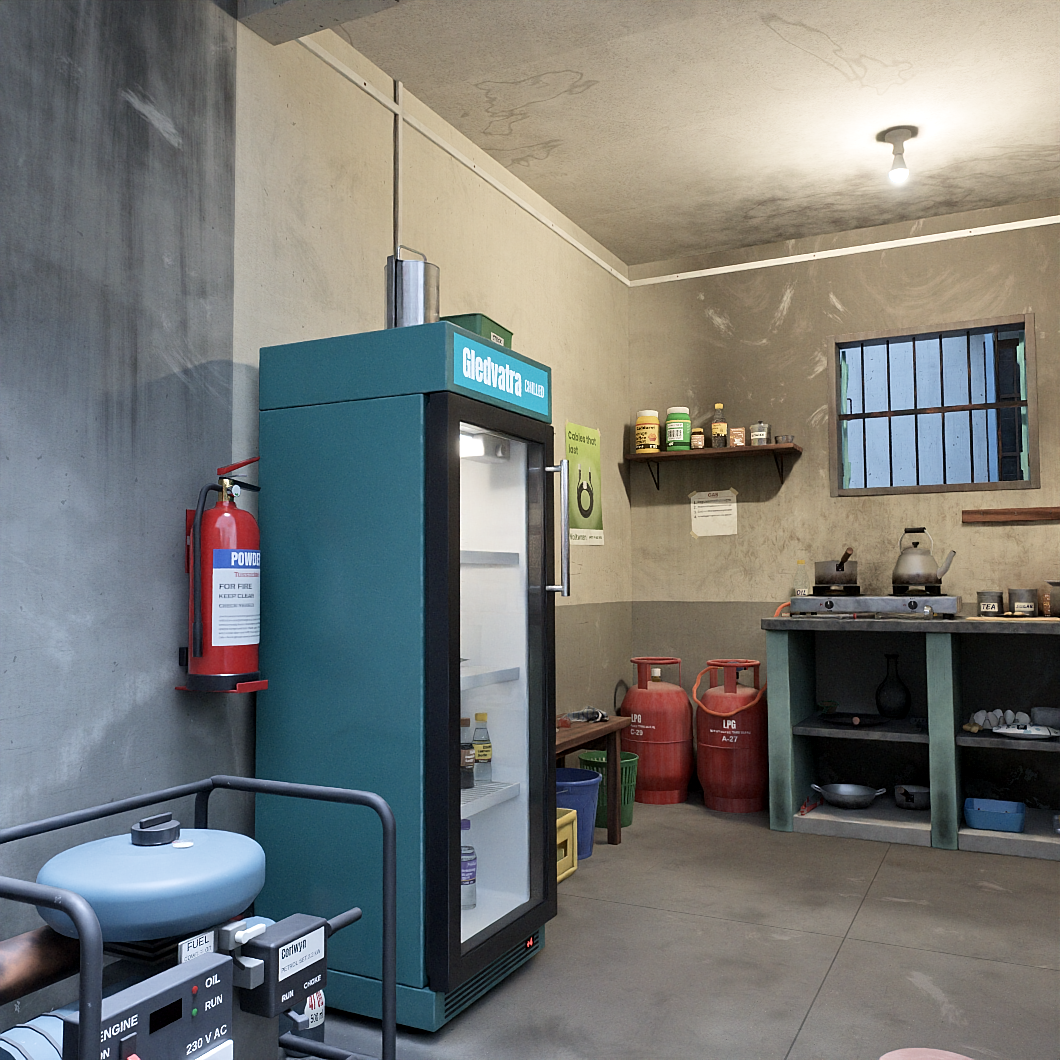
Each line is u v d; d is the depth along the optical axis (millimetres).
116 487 1974
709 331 4453
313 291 2550
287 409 2237
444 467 2037
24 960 1466
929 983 2285
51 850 1817
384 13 2575
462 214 3257
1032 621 3355
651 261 4588
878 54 2790
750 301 4374
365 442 2132
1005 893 2935
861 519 4113
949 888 2986
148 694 2030
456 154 3207
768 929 2644
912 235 4076
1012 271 3898
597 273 4305
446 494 2032
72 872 1440
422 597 2050
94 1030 1157
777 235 4251
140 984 1308
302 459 2210
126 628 1985
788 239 4302
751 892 2958
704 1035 2030
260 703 2231
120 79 2014
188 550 2131
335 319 2629
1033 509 3807
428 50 2755
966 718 3895
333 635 2146
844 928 2648
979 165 3543
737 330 4394
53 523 1842
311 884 2141
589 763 3749
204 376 2197
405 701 2053
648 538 4538
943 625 3417
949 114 3152
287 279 2459
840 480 4220
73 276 1898
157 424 2073
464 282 3255
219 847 1543
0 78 1773
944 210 3974
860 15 2596
